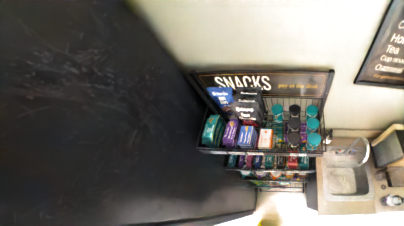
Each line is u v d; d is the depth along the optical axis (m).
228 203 0.864
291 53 0.455
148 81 0.332
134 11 0.320
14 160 0.181
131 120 0.295
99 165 0.239
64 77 0.206
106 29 0.247
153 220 0.348
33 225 0.193
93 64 0.231
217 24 0.361
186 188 0.498
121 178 0.274
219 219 0.742
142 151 0.326
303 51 0.447
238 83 0.519
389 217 1.530
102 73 0.241
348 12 0.330
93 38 0.232
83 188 0.221
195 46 0.418
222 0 0.307
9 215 0.183
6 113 0.179
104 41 0.244
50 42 0.201
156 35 0.374
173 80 0.418
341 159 0.918
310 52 0.450
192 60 0.466
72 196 0.213
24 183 0.186
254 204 1.488
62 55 0.207
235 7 0.324
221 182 0.779
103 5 0.246
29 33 0.192
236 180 1.001
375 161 0.882
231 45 0.424
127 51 0.277
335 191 0.957
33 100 0.189
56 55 0.203
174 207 0.432
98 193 0.237
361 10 0.323
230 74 0.479
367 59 0.444
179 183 0.462
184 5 0.311
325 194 0.807
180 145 0.469
